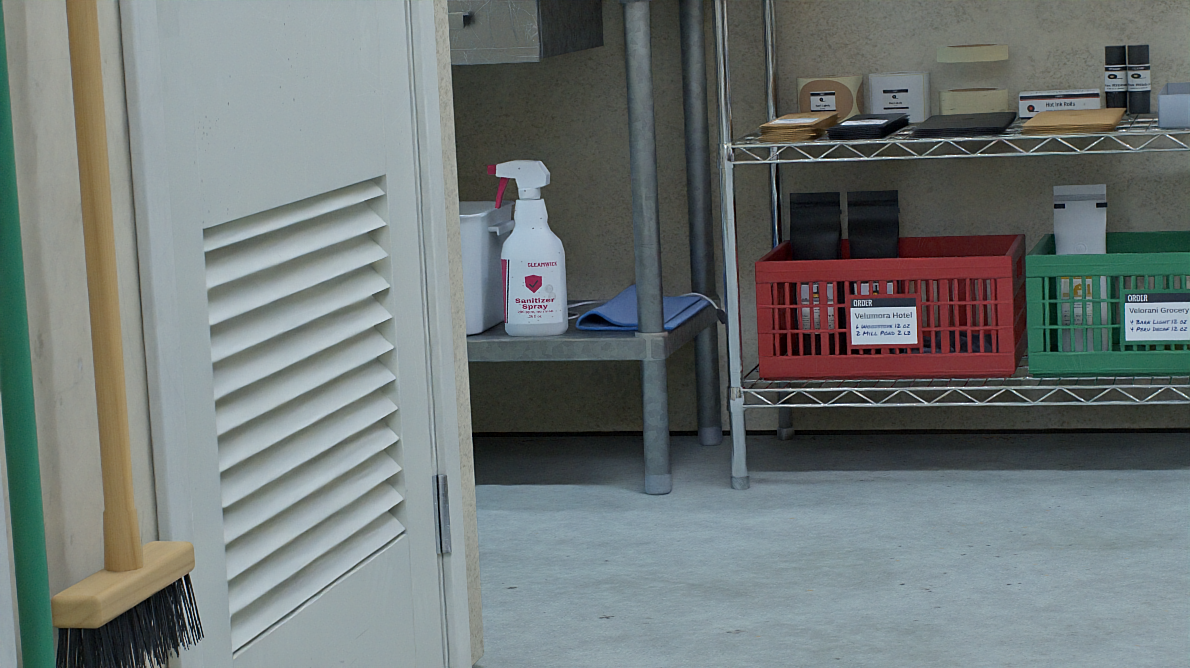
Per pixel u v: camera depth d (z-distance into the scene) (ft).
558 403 15.981
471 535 10.887
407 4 10.184
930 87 15.206
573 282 15.851
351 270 9.823
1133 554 12.386
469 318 14.442
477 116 15.838
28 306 7.081
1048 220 15.162
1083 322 13.966
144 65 7.709
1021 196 15.178
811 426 15.649
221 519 8.358
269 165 8.800
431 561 10.397
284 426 8.988
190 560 7.549
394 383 10.056
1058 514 13.294
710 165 15.561
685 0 15.173
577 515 13.832
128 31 7.651
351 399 9.581
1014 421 15.372
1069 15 14.971
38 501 6.710
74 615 6.980
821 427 15.636
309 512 9.228
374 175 9.814
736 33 15.414
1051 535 12.850
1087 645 10.881
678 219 15.651
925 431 15.546
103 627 7.040
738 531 13.274
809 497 13.986
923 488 14.066
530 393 16.012
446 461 10.433
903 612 11.550
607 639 11.350
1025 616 11.382
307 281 9.191
